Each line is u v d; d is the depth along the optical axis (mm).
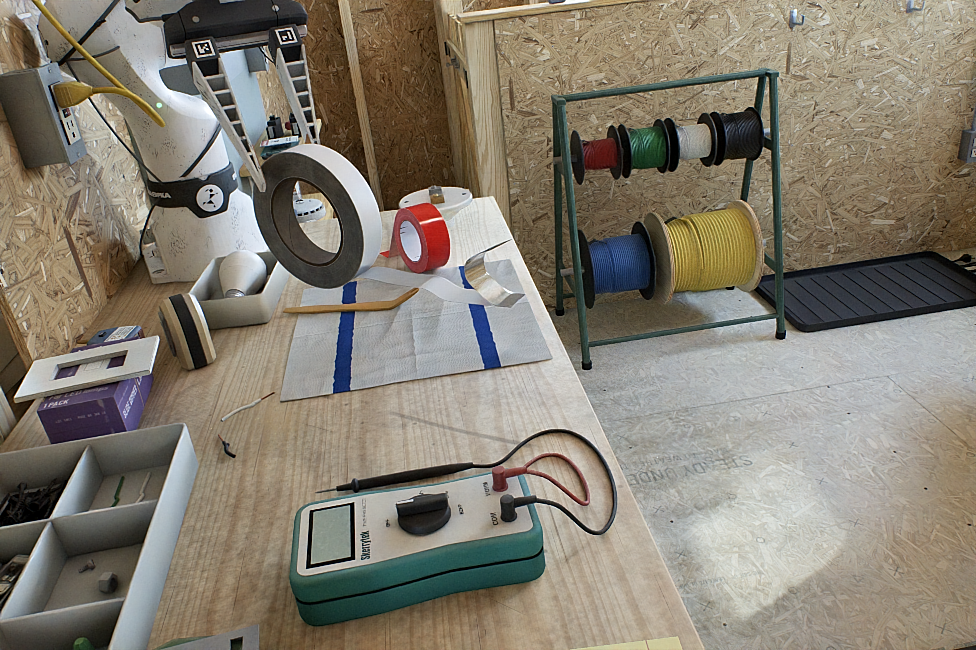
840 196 2710
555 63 2383
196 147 1009
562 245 2661
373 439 679
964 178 2740
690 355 2405
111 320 978
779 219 2331
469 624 485
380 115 3548
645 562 516
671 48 2407
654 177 2592
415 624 489
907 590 1512
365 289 976
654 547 527
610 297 2776
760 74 2247
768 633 1459
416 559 487
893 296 2600
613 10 2334
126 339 795
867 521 1690
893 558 1588
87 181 1031
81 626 483
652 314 2679
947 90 2582
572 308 2787
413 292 900
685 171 2596
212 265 1019
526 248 2650
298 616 505
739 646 1440
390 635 483
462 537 498
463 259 1035
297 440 690
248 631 425
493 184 2545
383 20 3366
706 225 2394
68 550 572
